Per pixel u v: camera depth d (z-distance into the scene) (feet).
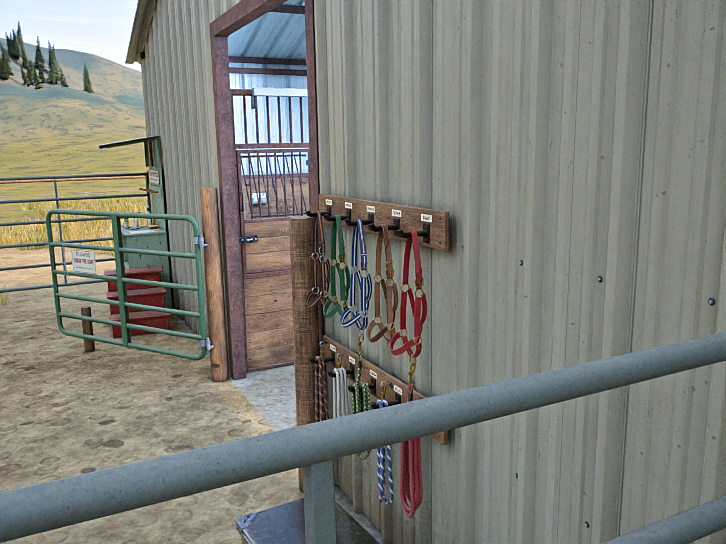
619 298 5.288
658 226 4.944
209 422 14.278
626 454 5.473
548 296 6.127
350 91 9.294
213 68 15.498
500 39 6.356
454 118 7.158
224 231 16.136
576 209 5.697
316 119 10.314
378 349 9.446
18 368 18.119
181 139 19.949
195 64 17.563
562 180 5.791
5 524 1.556
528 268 6.182
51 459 12.694
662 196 4.884
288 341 17.788
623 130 5.040
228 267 16.277
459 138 7.124
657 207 4.934
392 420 2.028
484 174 6.809
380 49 8.337
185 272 21.652
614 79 5.188
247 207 27.367
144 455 12.786
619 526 5.615
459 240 7.333
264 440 1.871
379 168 8.636
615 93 5.194
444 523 8.274
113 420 14.483
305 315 10.628
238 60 26.184
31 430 14.043
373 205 8.739
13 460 12.683
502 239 6.652
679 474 5.001
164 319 21.388
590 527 5.941
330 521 1.995
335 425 1.965
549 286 6.101
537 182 5.997
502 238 6.650
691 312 4.766
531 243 6.114
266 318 17.393
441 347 7.891
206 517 10.585
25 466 12.430
